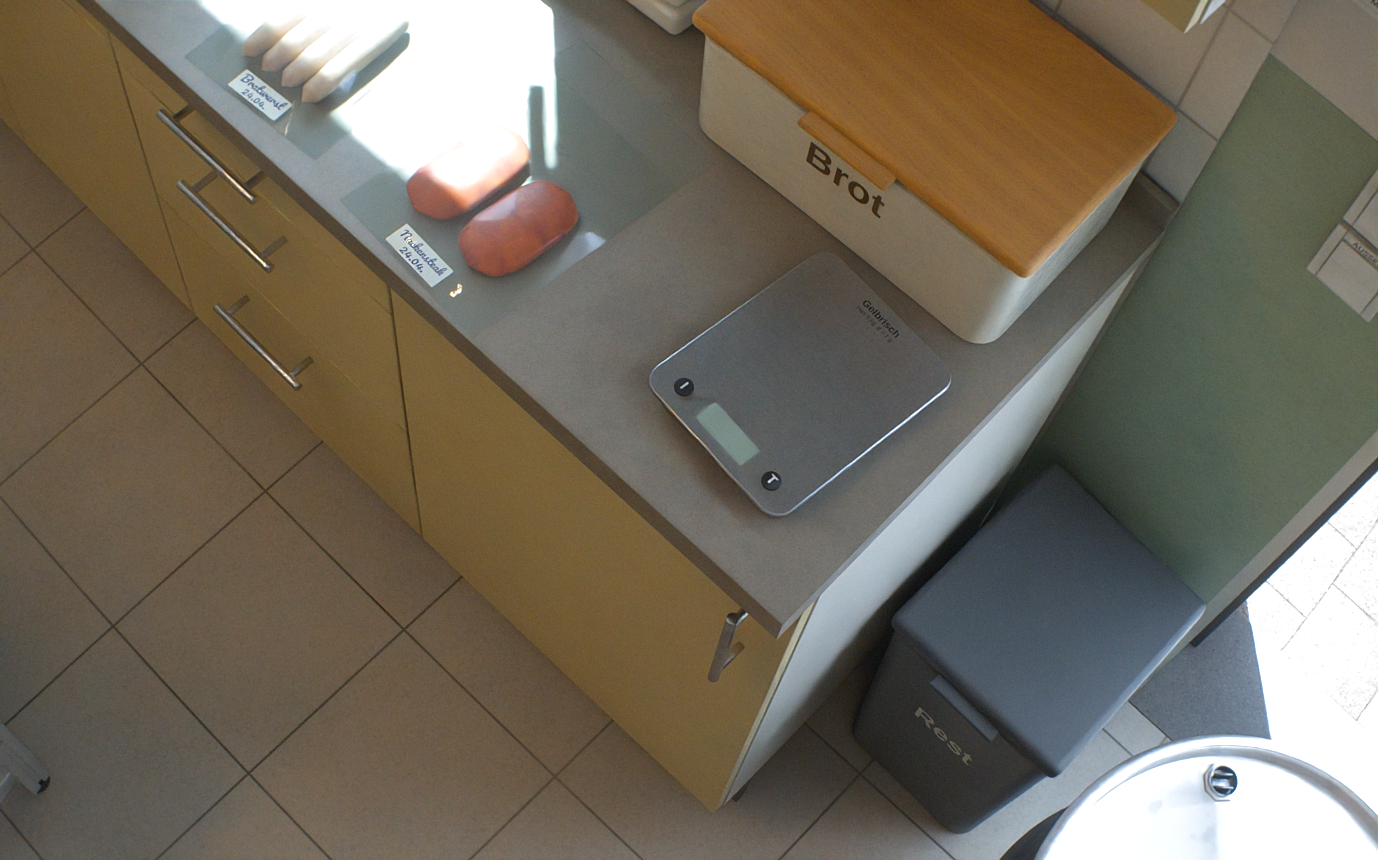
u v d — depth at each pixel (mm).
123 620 2318
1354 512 2552
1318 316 1566
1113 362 1876
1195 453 1874
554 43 1648
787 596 1434
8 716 2247
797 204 1582
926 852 2283
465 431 1831
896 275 1546
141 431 2435
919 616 1923
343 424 2192
